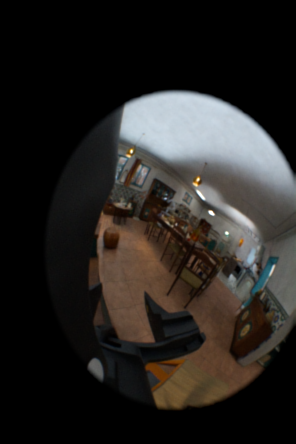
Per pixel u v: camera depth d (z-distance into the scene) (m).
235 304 2.140
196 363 0.503
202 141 0.968
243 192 1.776
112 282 0.960
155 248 2.558
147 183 3.494
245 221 3.510
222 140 0.622
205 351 0.693
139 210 4.061
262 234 2.540
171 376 0.094
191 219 6.676
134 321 0.753
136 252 1.897
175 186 4.621
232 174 1.485
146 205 3.764
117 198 2.865
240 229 5.204
